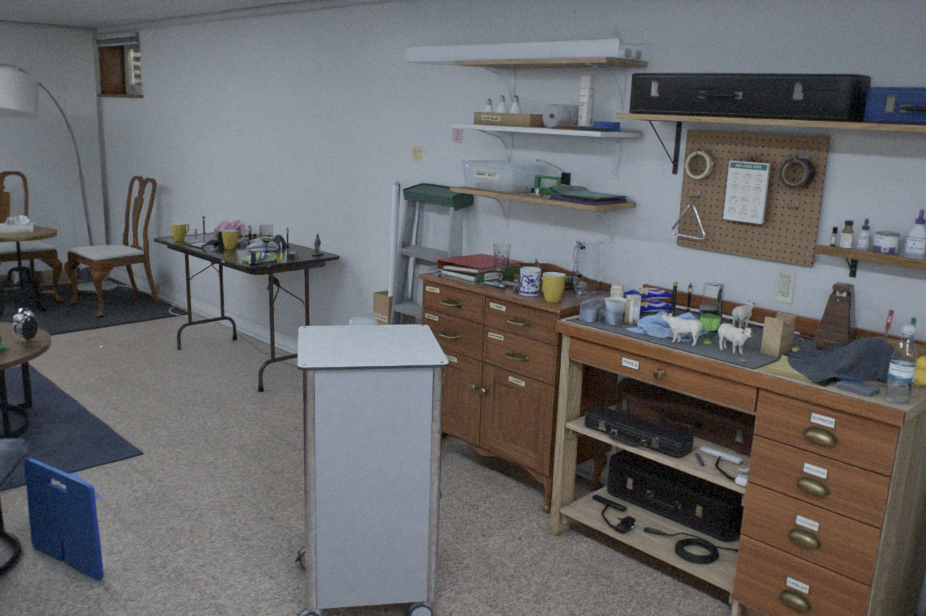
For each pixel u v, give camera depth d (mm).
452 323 3607
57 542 2883
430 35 4075
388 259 4566
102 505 3310
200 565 2910
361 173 4634
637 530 3019
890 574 2428
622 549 3117
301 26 4854
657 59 3182
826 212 2797
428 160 4215
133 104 6706
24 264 6971
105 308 6371
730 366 2524
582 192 3377
